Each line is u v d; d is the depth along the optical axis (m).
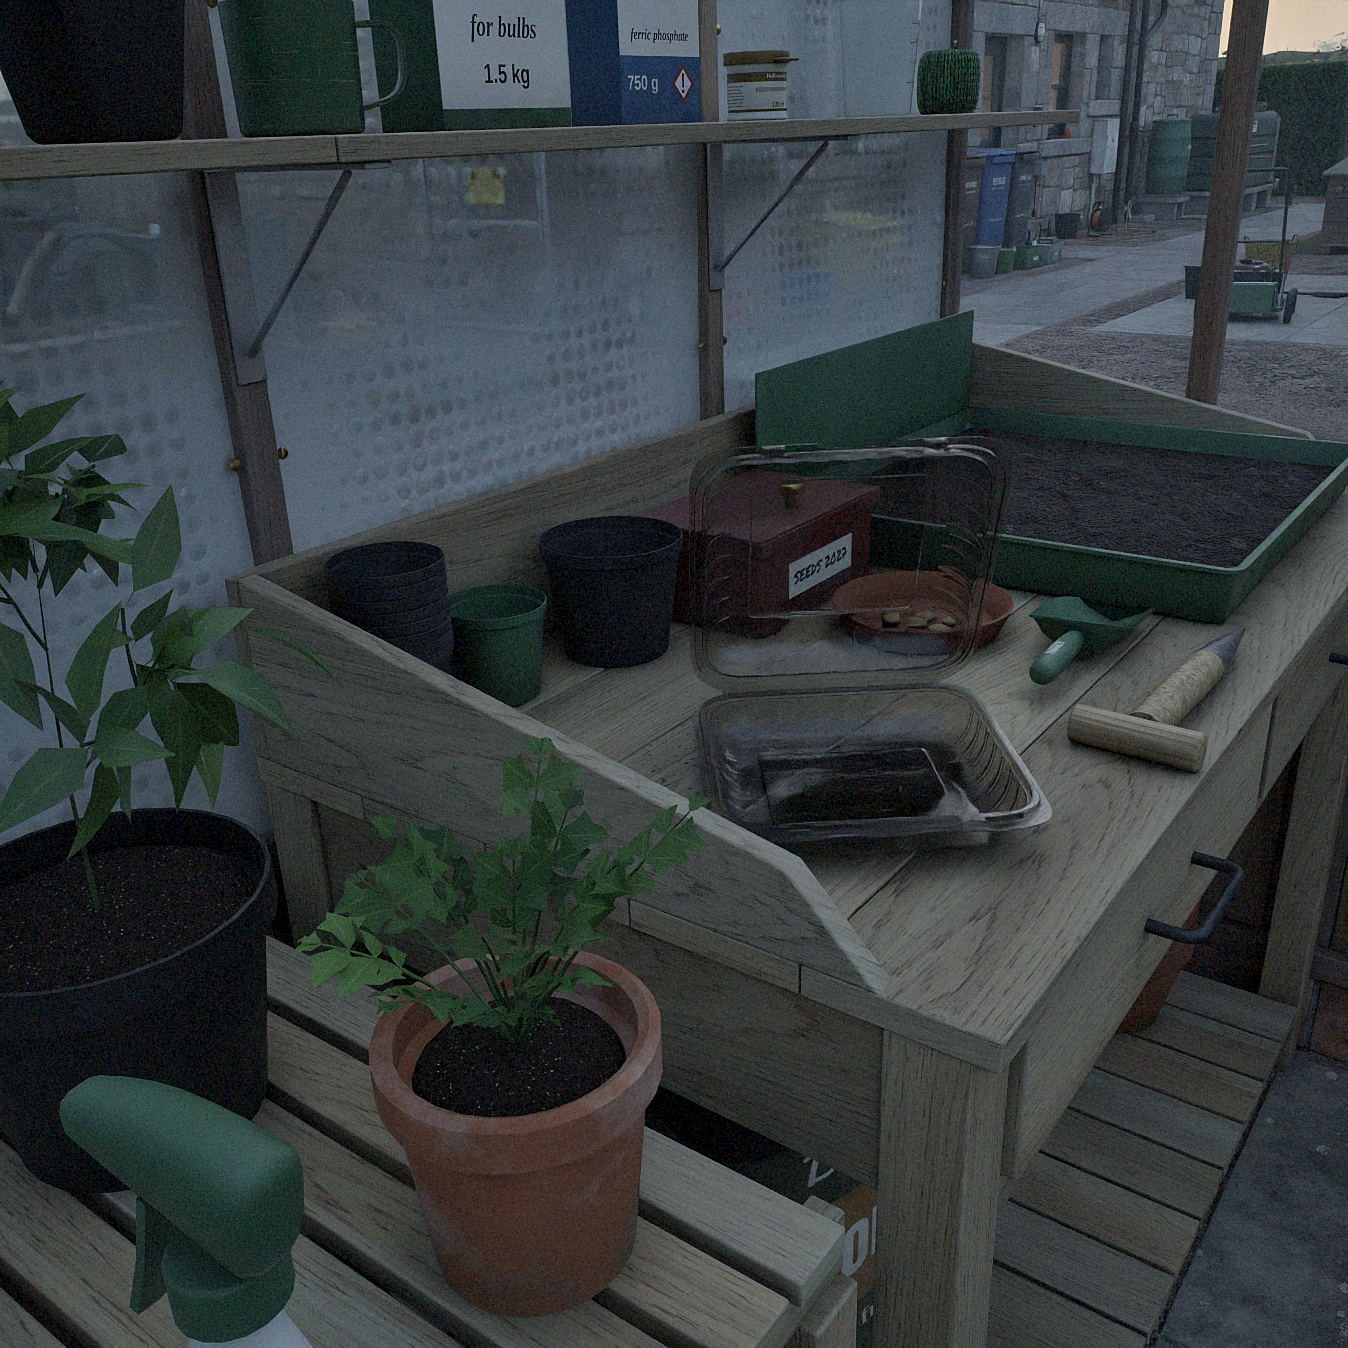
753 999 0.789
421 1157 0.576
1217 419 1.699
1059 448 1.722
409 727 0.891
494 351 1.198
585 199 1.258
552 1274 0.612
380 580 0.940
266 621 0.951
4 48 0.722
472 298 1.166
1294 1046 1.932
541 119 1.014
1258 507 1.436
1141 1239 1.489
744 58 1.231
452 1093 0.599
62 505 0.660
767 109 1.250
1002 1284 1.439
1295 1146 1.781
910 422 1.725
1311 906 1.805
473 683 1.083
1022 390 1.844
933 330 1.723
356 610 0.951
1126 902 0.826
